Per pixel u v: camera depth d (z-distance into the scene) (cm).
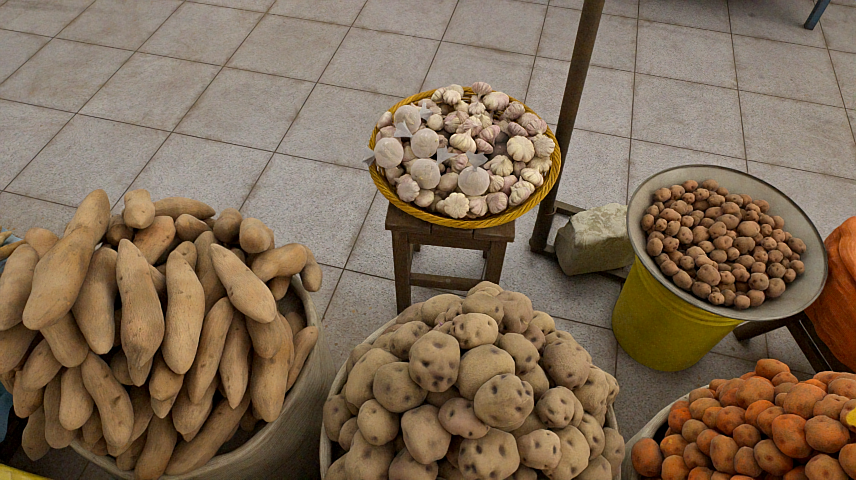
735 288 115.5
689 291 117.1
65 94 212.1
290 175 187.7
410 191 110.7
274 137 198.6
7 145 195.3
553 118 206.0
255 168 189.5
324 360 108.1
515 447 71.0
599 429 79.4
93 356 73.6
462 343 74.0
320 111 207.1
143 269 74.8
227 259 83.8
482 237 121.5
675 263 119.2
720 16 248.3
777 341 152.3
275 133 199.8
